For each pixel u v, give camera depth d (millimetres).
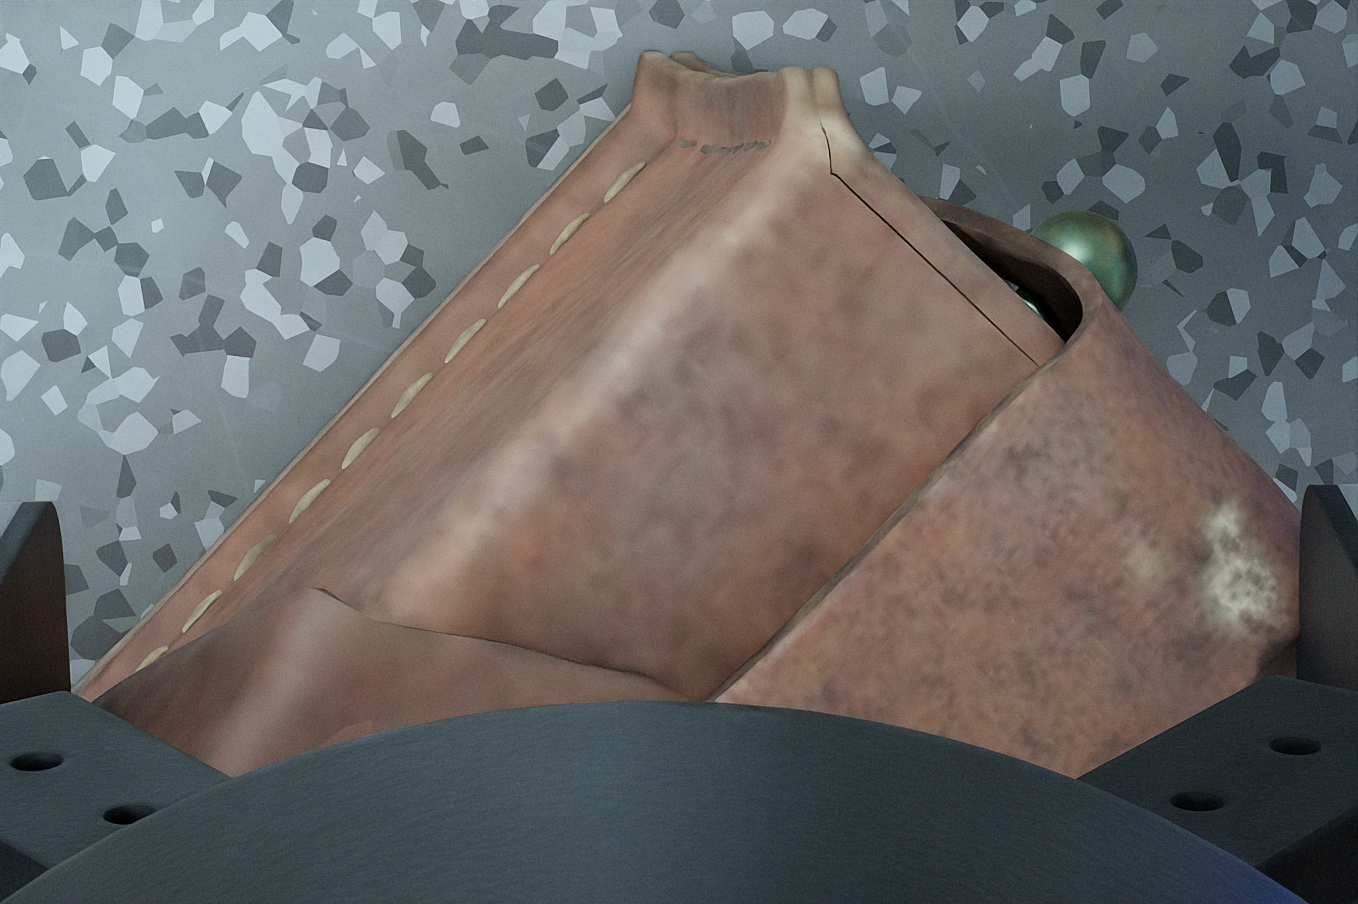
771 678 244
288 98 283
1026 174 299
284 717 235
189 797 133
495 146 287
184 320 283
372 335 287
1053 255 260
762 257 246
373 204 285
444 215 287
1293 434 308
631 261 260
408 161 286
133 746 189
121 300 281
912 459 251
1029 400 248
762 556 248
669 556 246
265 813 127
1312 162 305
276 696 236
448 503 245
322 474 282
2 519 247
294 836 124
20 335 280
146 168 281
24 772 186
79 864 131
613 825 120
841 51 294
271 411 285
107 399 282
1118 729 252
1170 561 252
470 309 284
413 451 265
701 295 245
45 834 178
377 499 261
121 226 281
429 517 246
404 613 240
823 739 129
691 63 285
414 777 127
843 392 249
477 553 242
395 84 285
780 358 247
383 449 277
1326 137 305
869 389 249
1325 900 178
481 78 286
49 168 279
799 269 247
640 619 246
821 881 117
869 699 246
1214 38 302
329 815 125
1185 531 253
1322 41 304
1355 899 180
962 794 127
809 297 247
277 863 122
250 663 238
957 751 130
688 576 247
